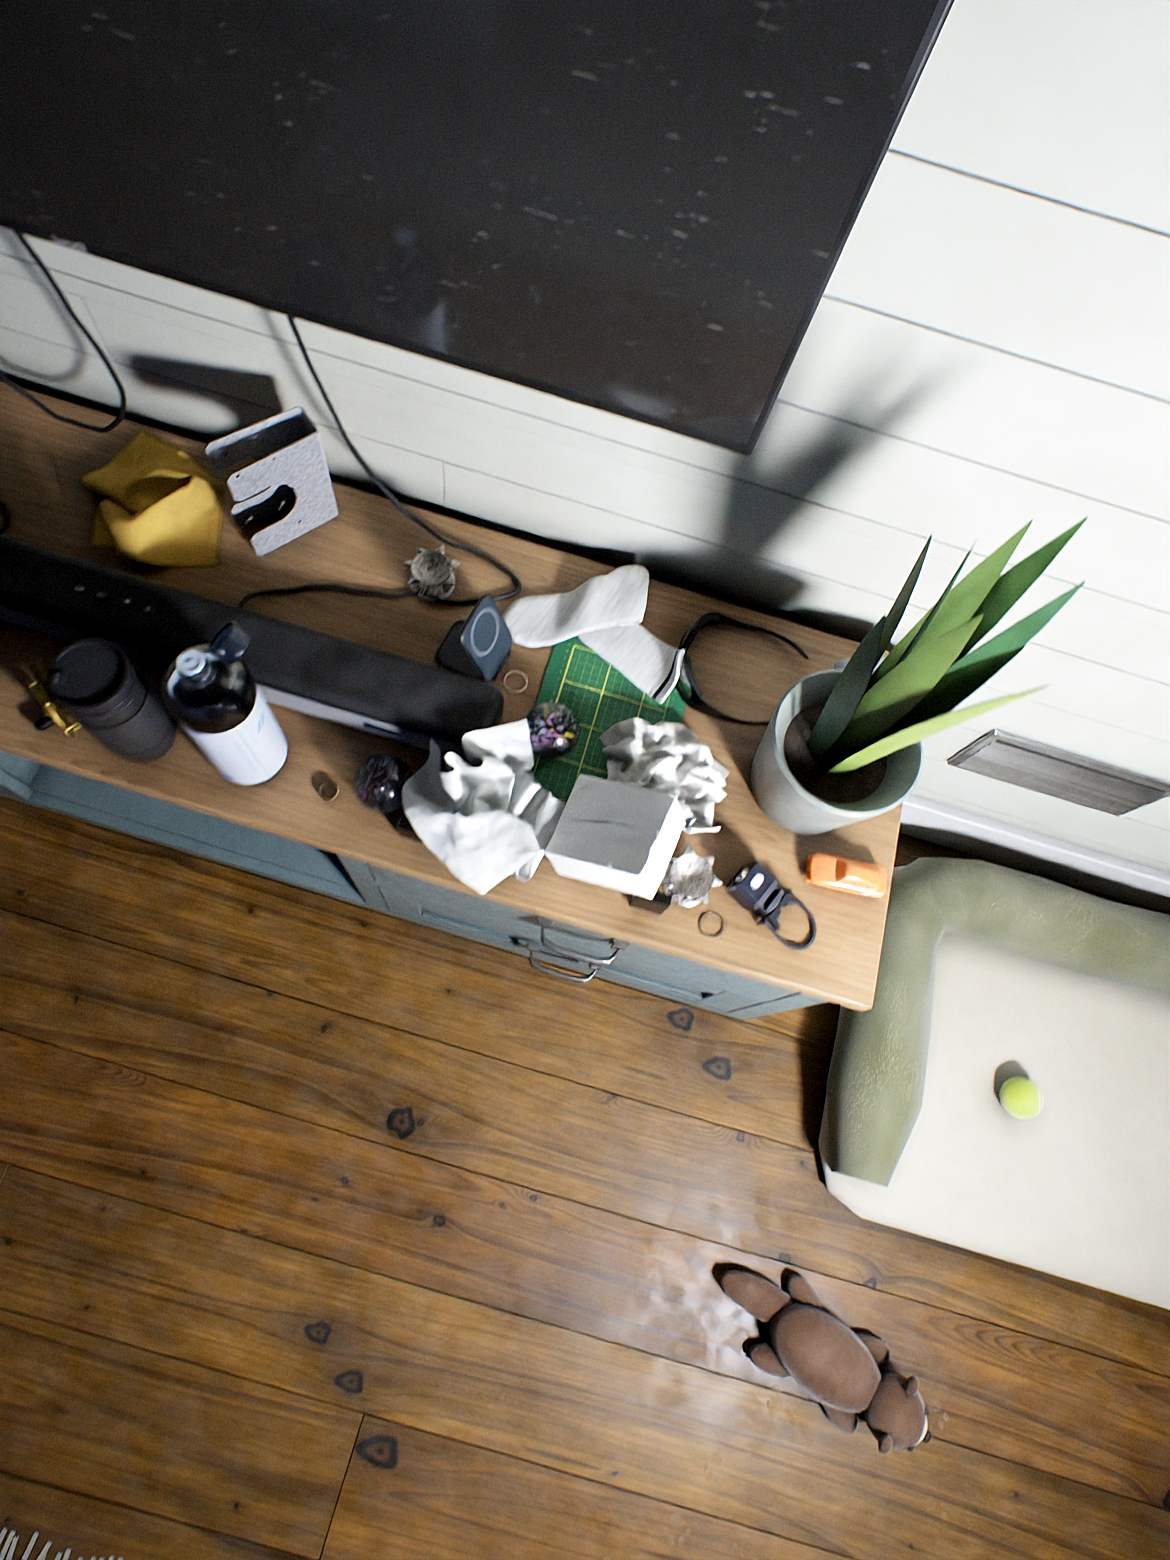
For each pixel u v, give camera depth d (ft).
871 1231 4.684
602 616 3.509
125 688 2.727
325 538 3.581
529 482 3.451
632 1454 4.218
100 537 3.462
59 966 4.672
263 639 3.164
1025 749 4.219
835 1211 4.698
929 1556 4.218
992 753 4.335
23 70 1.975
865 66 1.523
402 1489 4.069
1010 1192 4.601
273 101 1.874
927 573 3.297
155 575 3.438
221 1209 4.372
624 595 3.544
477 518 3.765
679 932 3.192
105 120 2.030
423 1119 4.623
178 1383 4.109
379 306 2.311
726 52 1.560
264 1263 4.314
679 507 3.344
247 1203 4.395
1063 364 2.365
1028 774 4.429
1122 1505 4.385
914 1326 4.550
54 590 3.135
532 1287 4.412
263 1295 4.267
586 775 3.350
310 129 1.908
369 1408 4.160
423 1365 4.244
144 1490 3.962
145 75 1.902
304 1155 4.499
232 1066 4.604
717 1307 4.476
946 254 2.181
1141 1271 4.556
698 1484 4.207
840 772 3.088
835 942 3.246
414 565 3.463
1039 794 4.661
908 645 2.602
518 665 3.484
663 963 3.833
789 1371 4.246
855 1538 4.207
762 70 1.571
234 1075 4.590
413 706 3.142
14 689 3.216
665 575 3.773
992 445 2.675
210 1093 4.547
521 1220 4.511
